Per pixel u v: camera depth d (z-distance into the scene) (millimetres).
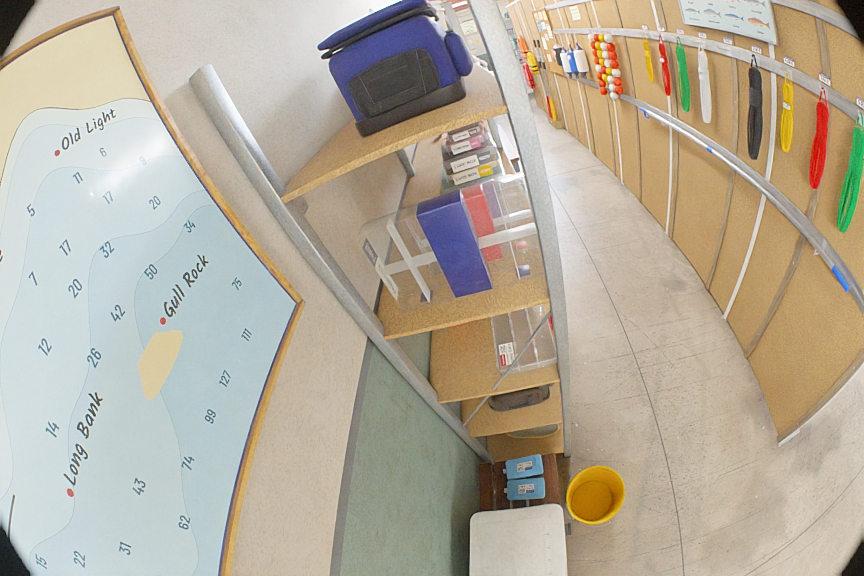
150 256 245
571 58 2510
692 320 1586
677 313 1675
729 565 542
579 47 2254
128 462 158
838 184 316
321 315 564
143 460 176
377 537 499
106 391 161
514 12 3838
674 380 1416
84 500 87
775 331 913
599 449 1379
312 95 672
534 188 437
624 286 2012
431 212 551
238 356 349
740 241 1154
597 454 1365
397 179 1200
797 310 721
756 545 505
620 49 1661
